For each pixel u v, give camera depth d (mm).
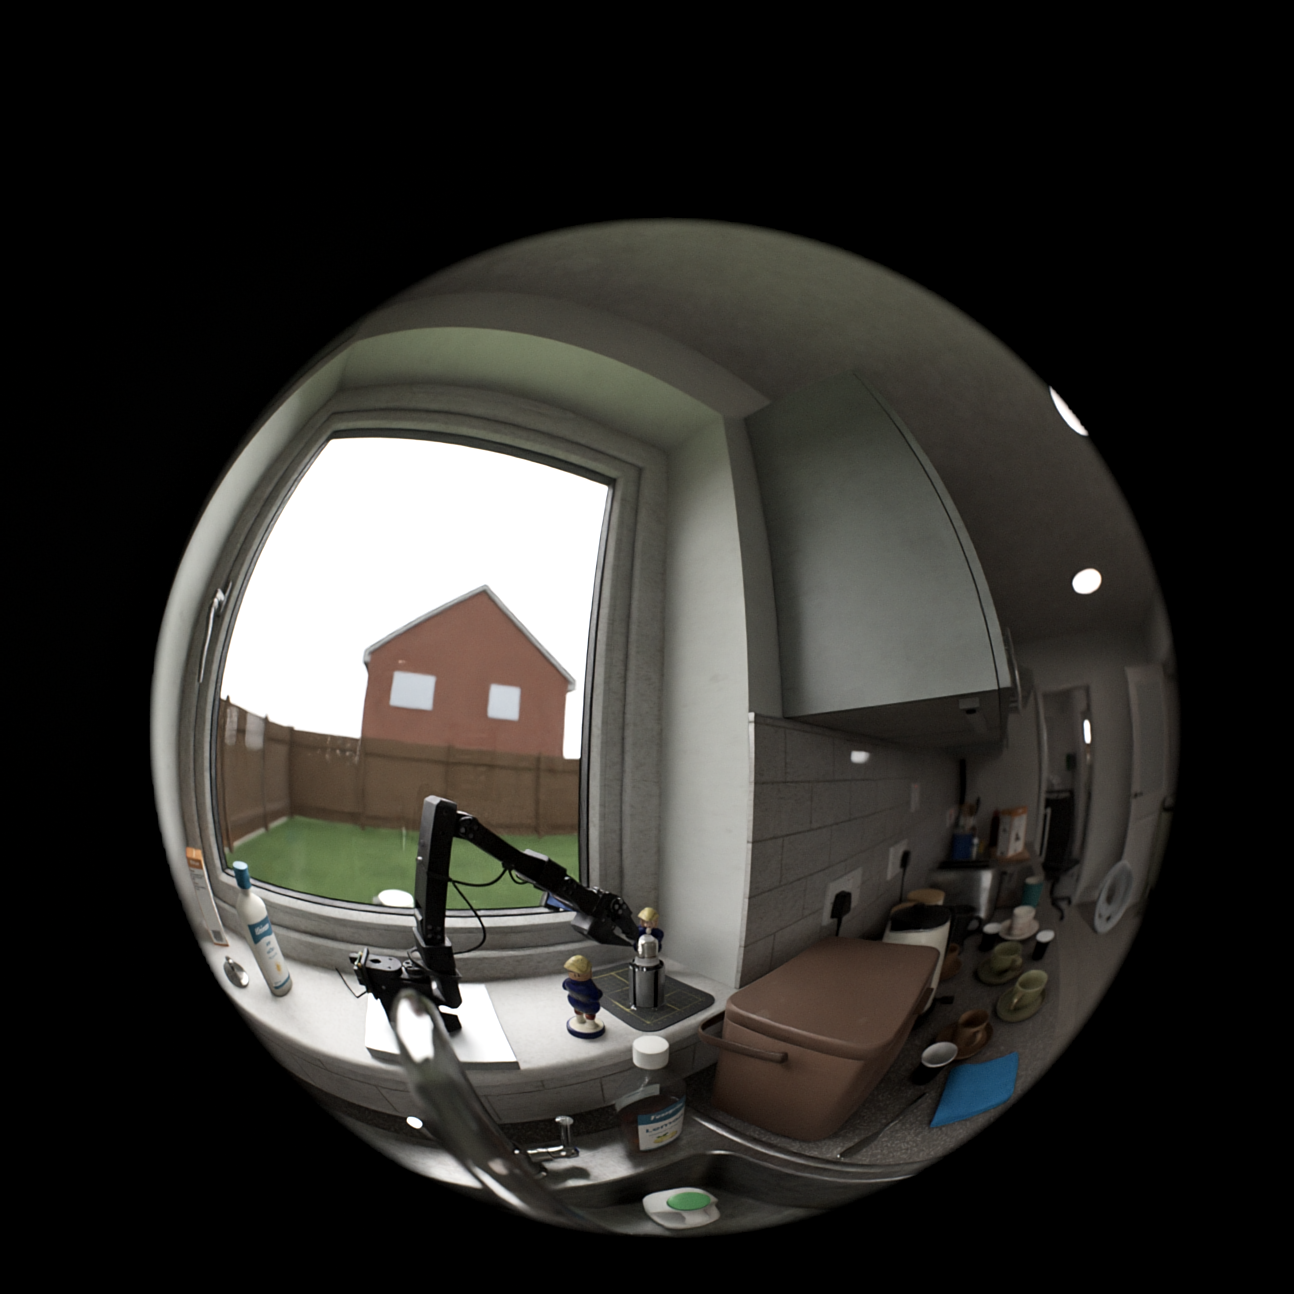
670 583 646
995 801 1555
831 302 247
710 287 298
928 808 1106
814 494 490
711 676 547
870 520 415
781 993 317
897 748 857
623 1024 339
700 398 539
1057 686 1751
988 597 287
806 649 504
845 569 454
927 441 717
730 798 496
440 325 162
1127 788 781
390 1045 152
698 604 583
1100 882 863
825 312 306
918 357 328
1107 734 1154
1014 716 1493
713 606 556
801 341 473
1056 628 1588
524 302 258
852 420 407
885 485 386
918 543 359
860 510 426
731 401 617
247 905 112
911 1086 187
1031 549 970
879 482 393
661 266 204
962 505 975
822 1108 172
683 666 597
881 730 631
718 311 406
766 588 549
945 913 418
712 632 553
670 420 598
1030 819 1306
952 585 326
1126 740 866
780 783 505
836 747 620
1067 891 1440
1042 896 576
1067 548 727
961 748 1331
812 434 481
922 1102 133
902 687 388
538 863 367
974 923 609
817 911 560
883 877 774
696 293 332
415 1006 82
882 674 411
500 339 280
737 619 516
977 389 294
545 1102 229
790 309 339
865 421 387
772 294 288
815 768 568
